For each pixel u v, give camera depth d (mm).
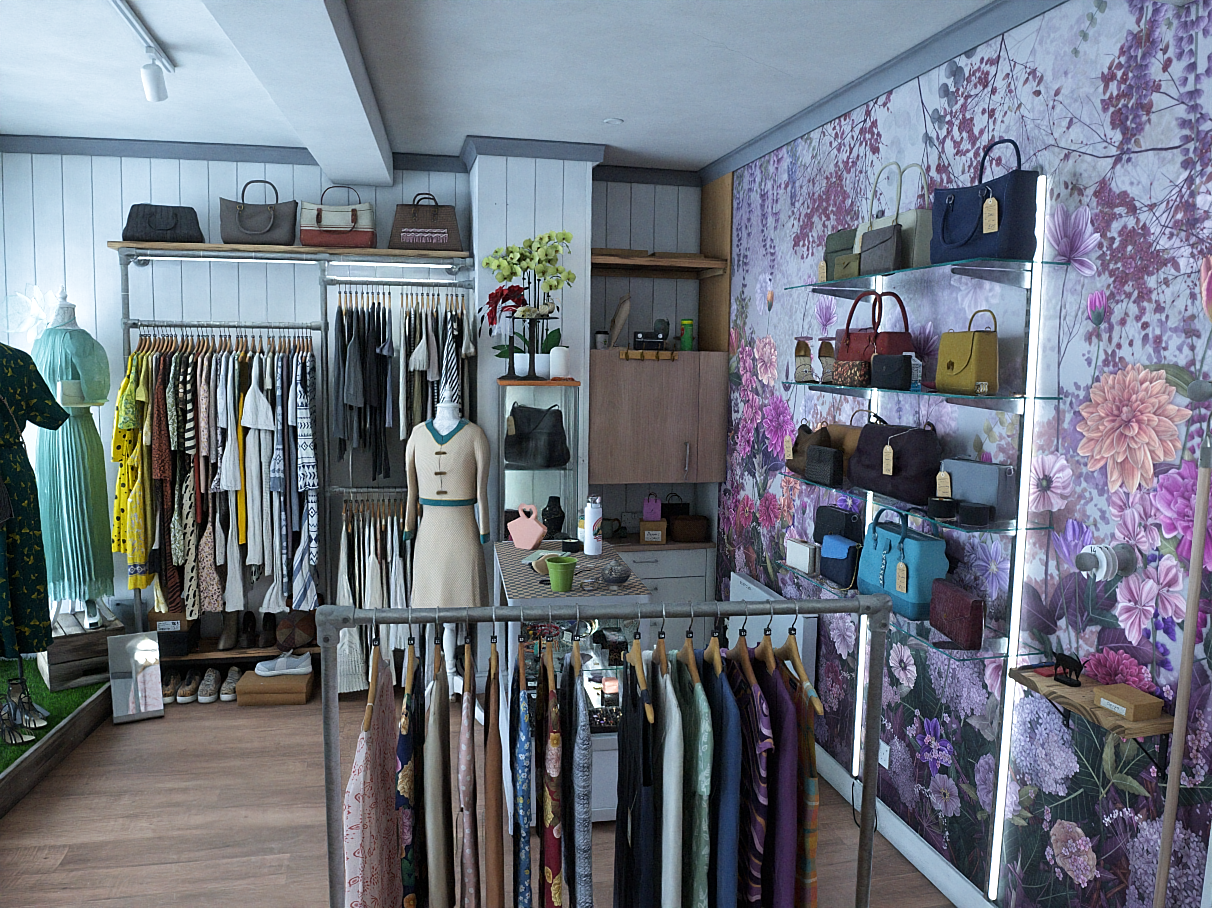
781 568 4222
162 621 4490
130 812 3376
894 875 3057
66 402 4090
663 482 4831
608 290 5136
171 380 4110
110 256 4512
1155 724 2022
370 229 4547
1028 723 2565
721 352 4829
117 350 4567
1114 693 2094
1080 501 2364
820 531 3458
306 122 3444
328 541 4602
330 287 4782
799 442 3432
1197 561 1919
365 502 4945
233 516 4256
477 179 4458
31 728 3730
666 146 4527
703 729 1864
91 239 4482
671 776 1849
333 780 1952
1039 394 2514
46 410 3879
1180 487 2051
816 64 3200
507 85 3522
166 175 4533
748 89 3525
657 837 2033
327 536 4598
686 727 2031
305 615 4695
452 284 4601
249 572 4645
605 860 3141
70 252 4465
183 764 3794
